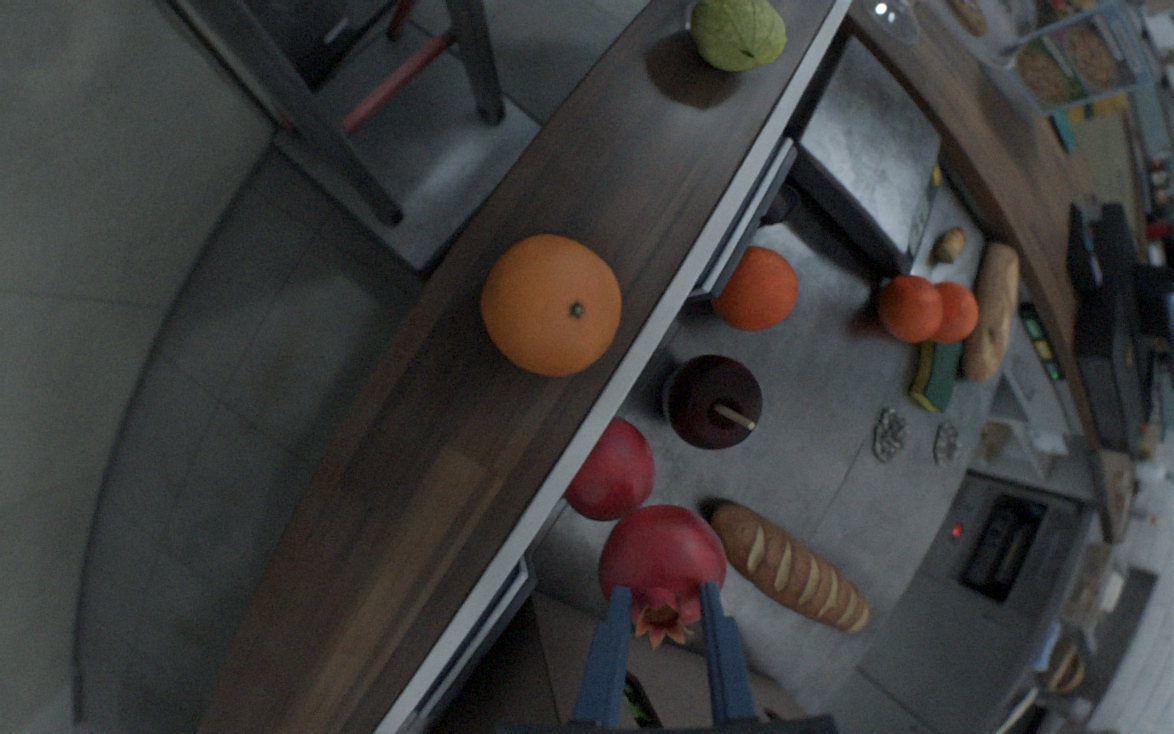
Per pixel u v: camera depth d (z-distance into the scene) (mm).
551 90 1269
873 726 1082
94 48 369
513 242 238
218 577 1148
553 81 1268
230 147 897
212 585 1144
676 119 252
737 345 444
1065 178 542
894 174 405
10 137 298
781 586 423
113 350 843
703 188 258
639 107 247
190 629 1127
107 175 573
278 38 785
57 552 796
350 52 1139
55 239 513
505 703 313
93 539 1035
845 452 483
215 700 214
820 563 437
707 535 275
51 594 775
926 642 1124
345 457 227
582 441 253
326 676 230
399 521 235
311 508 225
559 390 248
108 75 436
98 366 805
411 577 238
